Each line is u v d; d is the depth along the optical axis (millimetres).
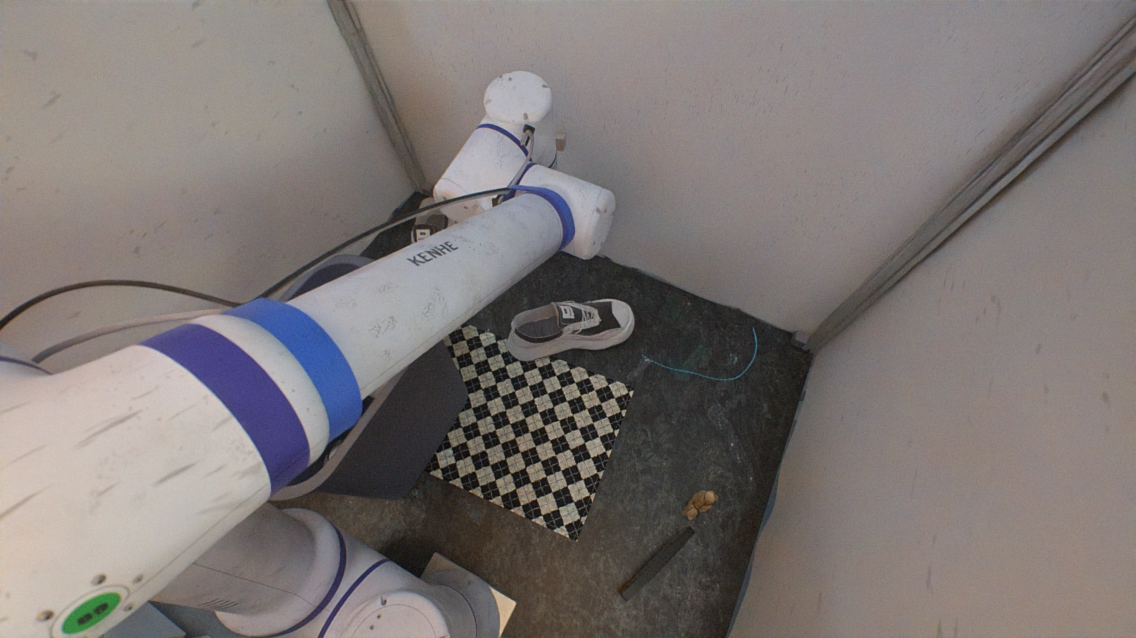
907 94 600
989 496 416
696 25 648
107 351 802
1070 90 496
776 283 1018
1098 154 464
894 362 702
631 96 793
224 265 926
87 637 189
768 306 1094
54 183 650
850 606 544
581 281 1209
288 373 255
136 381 212
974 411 479
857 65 594
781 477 965
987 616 362
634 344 1126
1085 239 433
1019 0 479
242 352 244
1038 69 517
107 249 743
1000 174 597
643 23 681
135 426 201
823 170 743
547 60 813
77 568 177
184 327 250
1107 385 349
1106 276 396
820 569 643
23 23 565
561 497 970
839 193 765
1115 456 324
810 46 602
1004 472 413
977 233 629
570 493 973
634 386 1078
